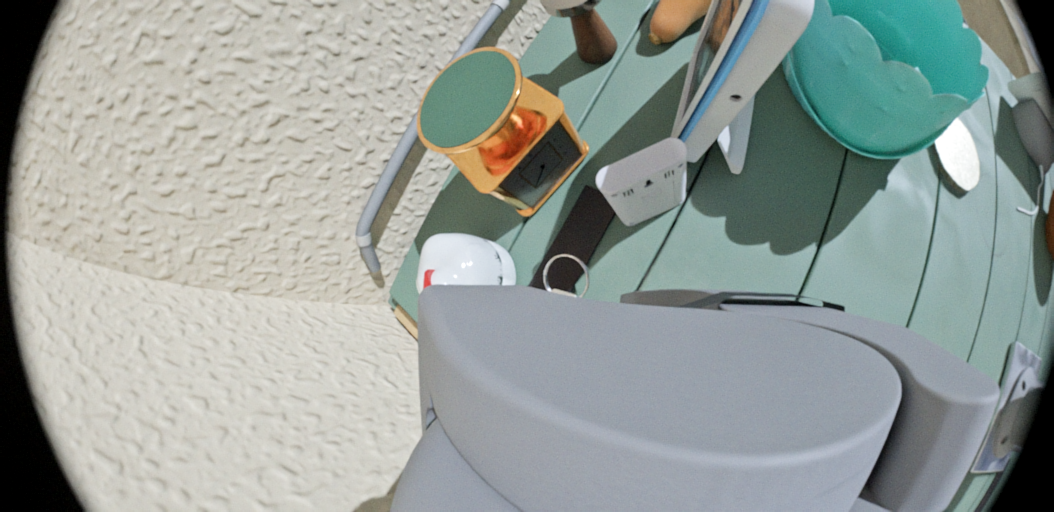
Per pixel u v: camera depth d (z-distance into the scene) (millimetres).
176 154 134
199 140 148
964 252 106
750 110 217
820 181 194
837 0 168
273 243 242
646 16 290
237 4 123
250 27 143
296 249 266
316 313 290
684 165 175
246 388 149
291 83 196
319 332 267
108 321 71
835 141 191
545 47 333
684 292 81
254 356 180
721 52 117
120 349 71
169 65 100
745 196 221
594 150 283
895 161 159
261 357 185
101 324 63
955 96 57
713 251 224
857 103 138
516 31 359
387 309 401
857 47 105
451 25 288
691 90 217
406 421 232
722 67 119
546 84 321
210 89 140
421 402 51
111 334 69
